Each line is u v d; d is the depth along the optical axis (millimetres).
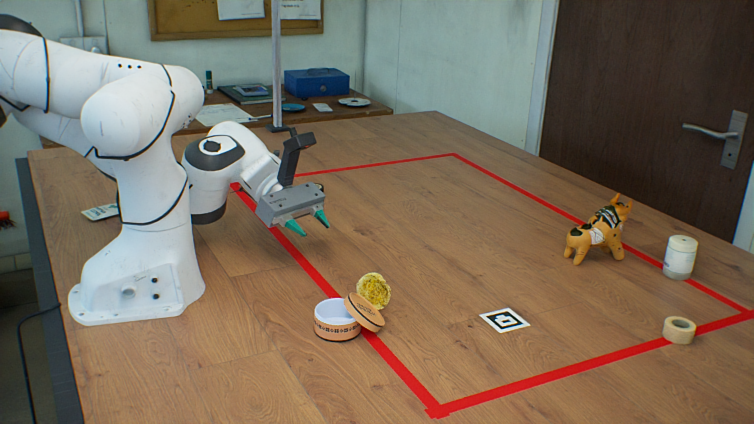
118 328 1132
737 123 1814
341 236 1487
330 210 1616
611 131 2200
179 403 966
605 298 1282
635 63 2079
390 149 2056
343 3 3393
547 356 1103
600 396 1015
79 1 2842
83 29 2889
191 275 1210
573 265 1401
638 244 1505
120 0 2929
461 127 2301
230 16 3143
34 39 1111
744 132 1806
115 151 1030
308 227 1524
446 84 2935
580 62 2272
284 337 1125
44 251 1379
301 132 2183
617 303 1266
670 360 1106
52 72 1080
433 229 1538
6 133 2907
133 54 3029
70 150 1942
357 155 1993
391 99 3363
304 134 1257
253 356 1074
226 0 3118
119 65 1123
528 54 2461
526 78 2489
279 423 936
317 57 3430
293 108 2948
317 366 1057
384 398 992
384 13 3301
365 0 3441
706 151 1912
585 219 1622
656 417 976
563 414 974
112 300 1154
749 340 1168
